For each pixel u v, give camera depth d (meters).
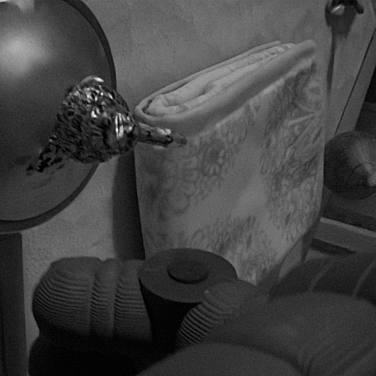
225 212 0.373
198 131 0.322
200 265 0.082
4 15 0.170
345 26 0.573
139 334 0.077
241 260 0.412
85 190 0.327
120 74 0.327
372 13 0.630
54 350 0.089
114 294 0.078
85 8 0.201
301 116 0.444
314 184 0.487
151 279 0.079
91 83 0.165
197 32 0.375
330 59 0.560
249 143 0.377
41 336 0.093
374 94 2.203
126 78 0.332
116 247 0.361
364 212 1.121
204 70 0.385
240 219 0.395
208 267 0.082
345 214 1.148
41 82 0.175
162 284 0.078
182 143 0.195
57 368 0.088
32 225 0.206
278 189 0.447
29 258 0.303
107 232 0.351
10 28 0.171
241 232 0.406
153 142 0.190
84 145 0.152
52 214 0.213
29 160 0.181
